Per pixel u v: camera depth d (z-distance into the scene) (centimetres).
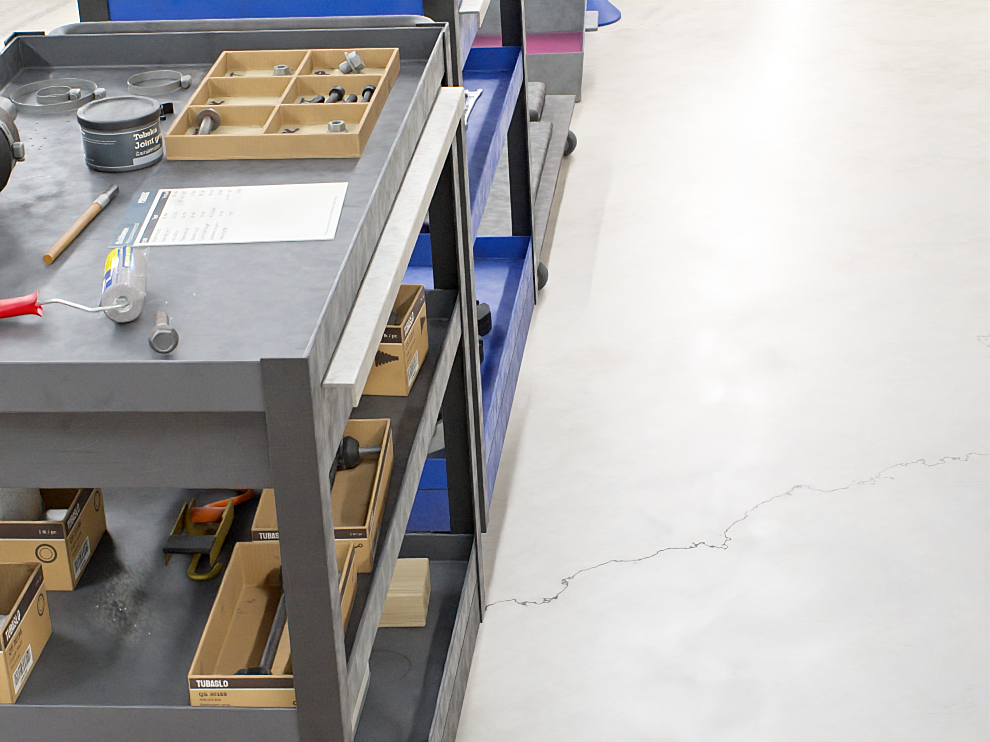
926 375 379.2
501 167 447.2
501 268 377.7
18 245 217.8
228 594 214.3
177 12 285.7
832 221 443.0
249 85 253.3
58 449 191.4
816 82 519.7
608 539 335.2
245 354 192.4
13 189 232.0
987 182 457.4
